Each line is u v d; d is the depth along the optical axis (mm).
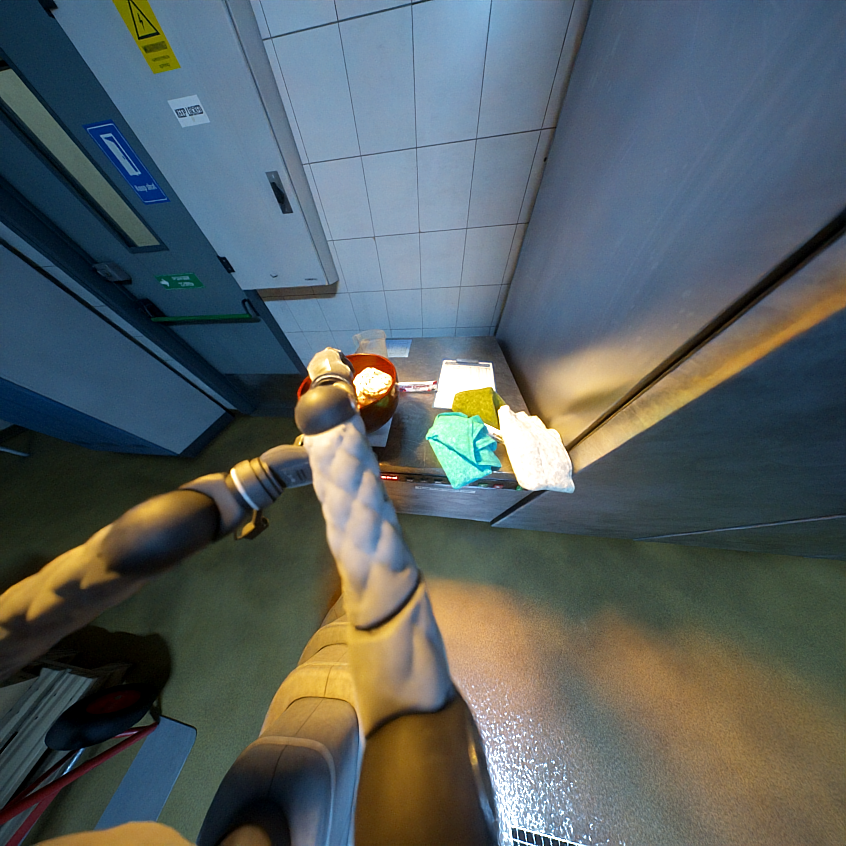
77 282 1016
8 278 886
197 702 751
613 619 826
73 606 148
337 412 190
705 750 620
